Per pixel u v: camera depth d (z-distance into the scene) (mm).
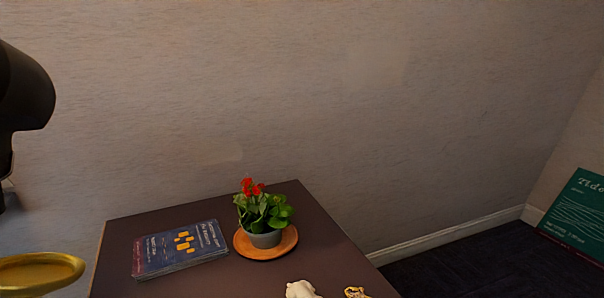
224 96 881
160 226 902
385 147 1242
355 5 875
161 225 906
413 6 942
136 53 743
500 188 1785
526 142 1612
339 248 794
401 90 1108
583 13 1233
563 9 1181
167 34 744
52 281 375
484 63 1185
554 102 1503
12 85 253
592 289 1550
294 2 810
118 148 853
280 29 835
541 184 1885
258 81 894
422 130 1267
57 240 939
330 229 864
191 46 778
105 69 737
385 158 1278
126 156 873
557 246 1828
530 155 1702
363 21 910
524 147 1632
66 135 786
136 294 685
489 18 1074
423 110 1205
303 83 950
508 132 1501
